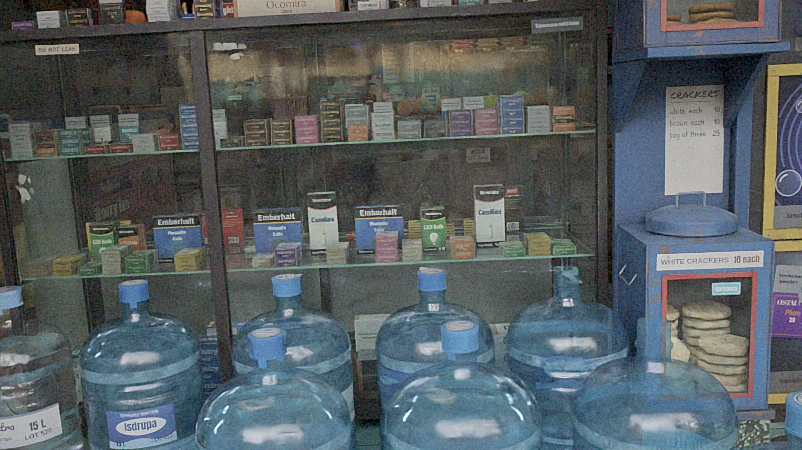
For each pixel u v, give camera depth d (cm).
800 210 178.8
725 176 173.8
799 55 172.6
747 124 168.7
